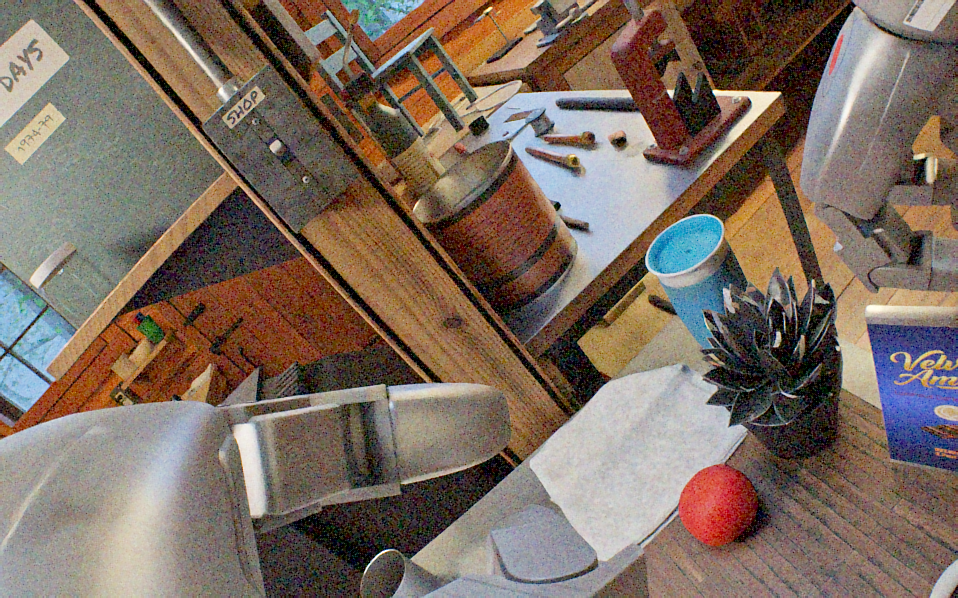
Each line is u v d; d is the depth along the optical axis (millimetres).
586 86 1629
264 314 2081
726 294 390
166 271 522
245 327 2071
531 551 80
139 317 1841
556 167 937
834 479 363
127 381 1850
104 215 502
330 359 881
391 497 688
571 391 1397
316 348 2199
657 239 504
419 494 702
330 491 110
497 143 690
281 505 98
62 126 460
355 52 1730
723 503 360
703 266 440
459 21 1977
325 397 124
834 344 359
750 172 1983
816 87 2072
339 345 2229
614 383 576
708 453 452
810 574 327
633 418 519
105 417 65
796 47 1906
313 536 644
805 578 328
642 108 681
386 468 123
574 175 867
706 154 662
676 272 449
